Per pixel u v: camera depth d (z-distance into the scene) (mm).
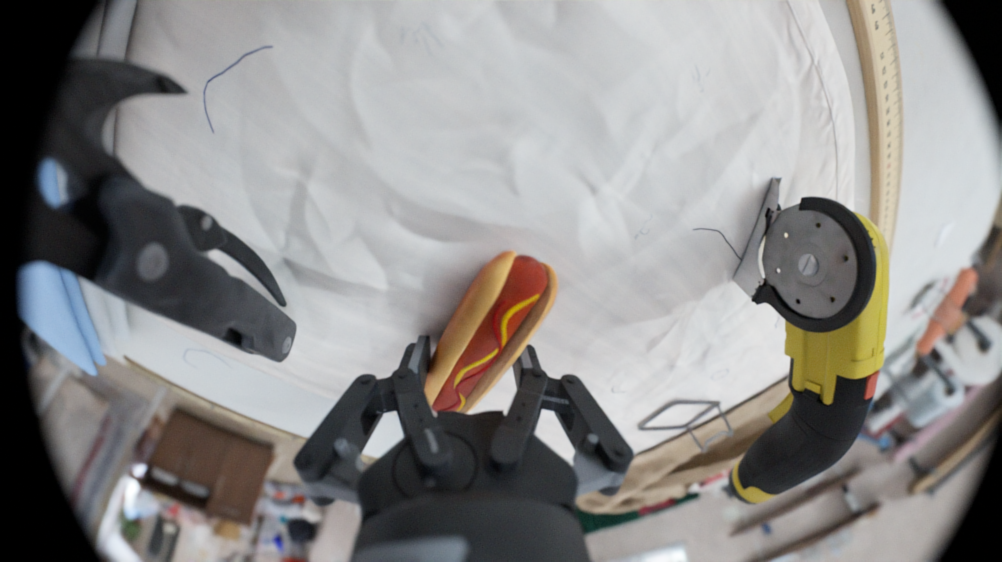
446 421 117
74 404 418
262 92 88
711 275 183
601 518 2628
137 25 53
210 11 63
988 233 693
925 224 185
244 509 1751
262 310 113
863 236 89
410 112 105
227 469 1848
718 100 112
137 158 86
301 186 116
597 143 122
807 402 130
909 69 92
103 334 112
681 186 139
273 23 74
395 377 137
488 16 87
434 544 51
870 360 100
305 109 97
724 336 236
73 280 75
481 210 136
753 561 1611
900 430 1271
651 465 453
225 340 98
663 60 101
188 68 73
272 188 113
